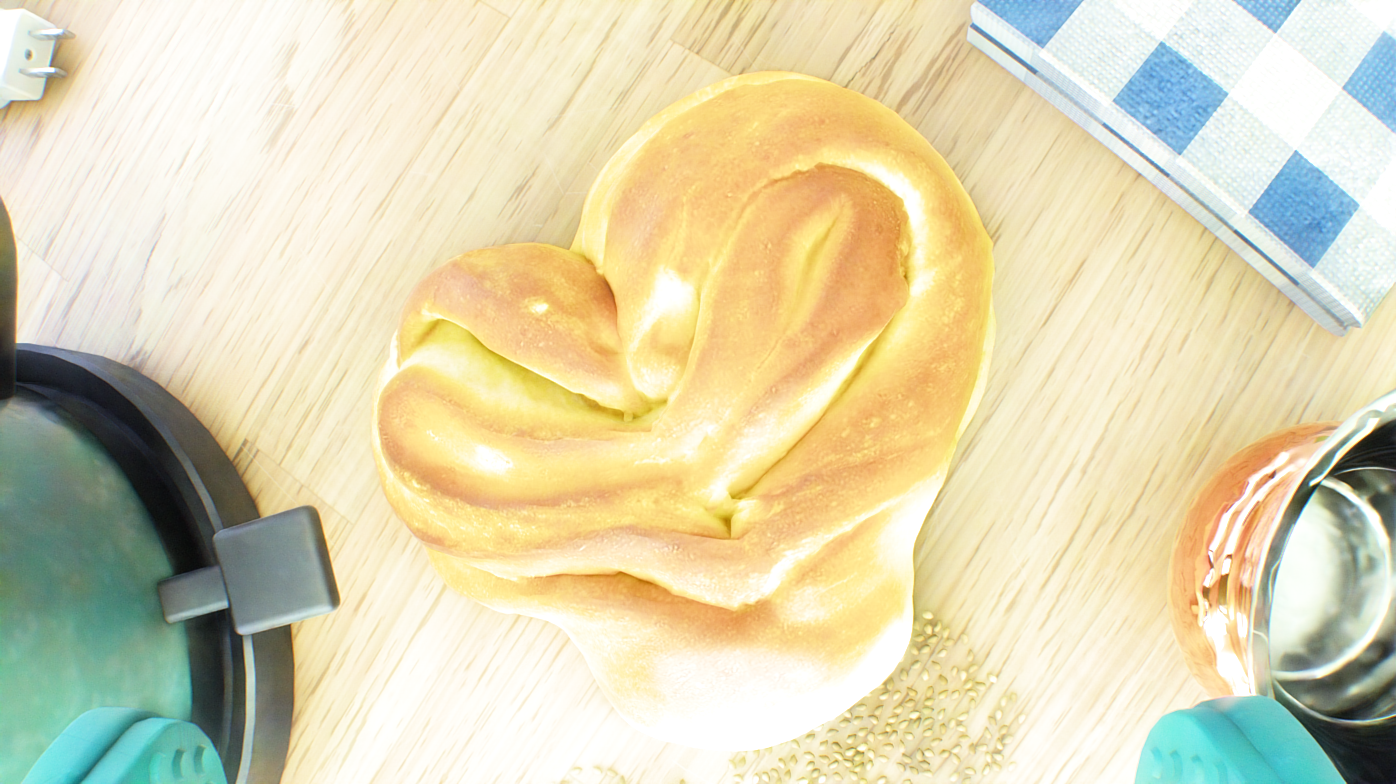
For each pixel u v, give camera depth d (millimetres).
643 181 235
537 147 290
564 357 236
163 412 288
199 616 271
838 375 229
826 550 228
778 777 268
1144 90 244
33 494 235
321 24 305
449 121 295
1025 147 267
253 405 301
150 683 248
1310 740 86
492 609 265
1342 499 243
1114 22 246
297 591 251
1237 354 255
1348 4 236
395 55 300
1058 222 265
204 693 268
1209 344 256
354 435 294
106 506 254
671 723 246
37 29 315
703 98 252
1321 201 236
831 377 227
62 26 324
